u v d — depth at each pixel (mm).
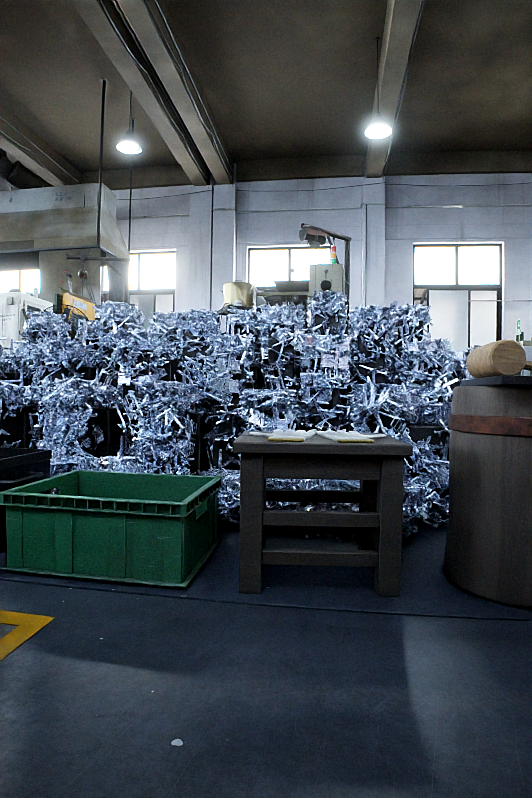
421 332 1859
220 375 1595
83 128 9864
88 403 1578
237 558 1057
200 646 678
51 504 915
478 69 7762
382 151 9545
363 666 630
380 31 7001
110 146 10648
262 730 502
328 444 844
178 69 7213
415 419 1388
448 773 437
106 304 1853
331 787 423
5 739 470
